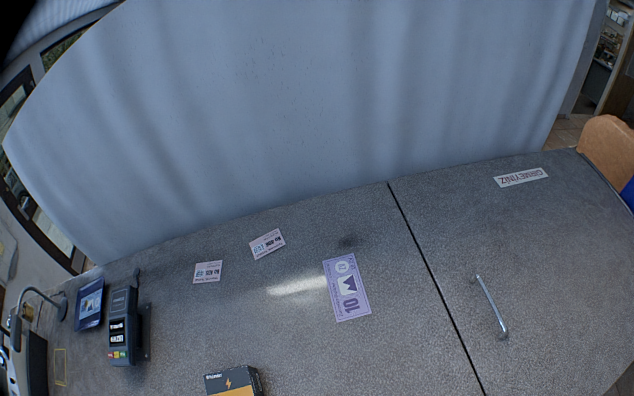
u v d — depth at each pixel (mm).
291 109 481
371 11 365
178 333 391
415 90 536
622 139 855
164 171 453
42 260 743
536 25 434
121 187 413
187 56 301
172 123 383
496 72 539
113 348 289
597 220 577
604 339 388
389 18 383
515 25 432
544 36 464
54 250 934
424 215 572
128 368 320
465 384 369
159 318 402
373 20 381
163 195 497
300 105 482
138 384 306
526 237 541
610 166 1018
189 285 455
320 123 534
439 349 406
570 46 495
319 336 417
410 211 578
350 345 410
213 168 510
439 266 499
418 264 502
